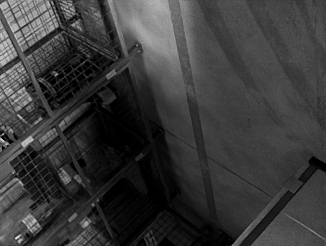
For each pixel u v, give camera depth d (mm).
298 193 1843
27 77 2990
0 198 3280
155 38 2561
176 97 2823
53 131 3332
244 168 2790
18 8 2729
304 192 1841
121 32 2542
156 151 3278
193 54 2401
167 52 2567
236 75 2256
